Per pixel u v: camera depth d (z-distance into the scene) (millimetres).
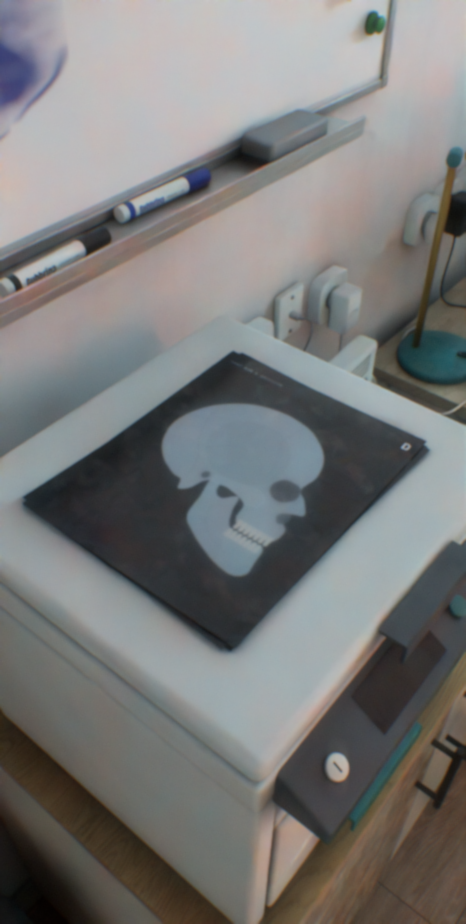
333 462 727
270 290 1139
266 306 1150
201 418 771
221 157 892
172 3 739
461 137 1417
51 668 698
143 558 641
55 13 648
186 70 793
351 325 1265
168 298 959
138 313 927
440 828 1566
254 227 1034
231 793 572
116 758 723
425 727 947
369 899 1470
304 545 653
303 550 649
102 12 683
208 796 611
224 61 830
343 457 732
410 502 697
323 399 795
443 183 1436
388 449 740
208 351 861
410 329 1516
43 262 703
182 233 924
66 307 829
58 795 883
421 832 1560
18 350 803
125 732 660
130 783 740
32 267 696
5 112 653
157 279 926
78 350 874
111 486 701
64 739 813
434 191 1430
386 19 1034
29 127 678
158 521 671
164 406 783
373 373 1455
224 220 976
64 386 883
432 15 1144
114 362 934
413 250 1479
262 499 692
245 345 870
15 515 681
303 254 1166
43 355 835
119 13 697
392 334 1589
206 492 697
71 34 669
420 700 628
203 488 701
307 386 810
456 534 677
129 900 869
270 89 911
